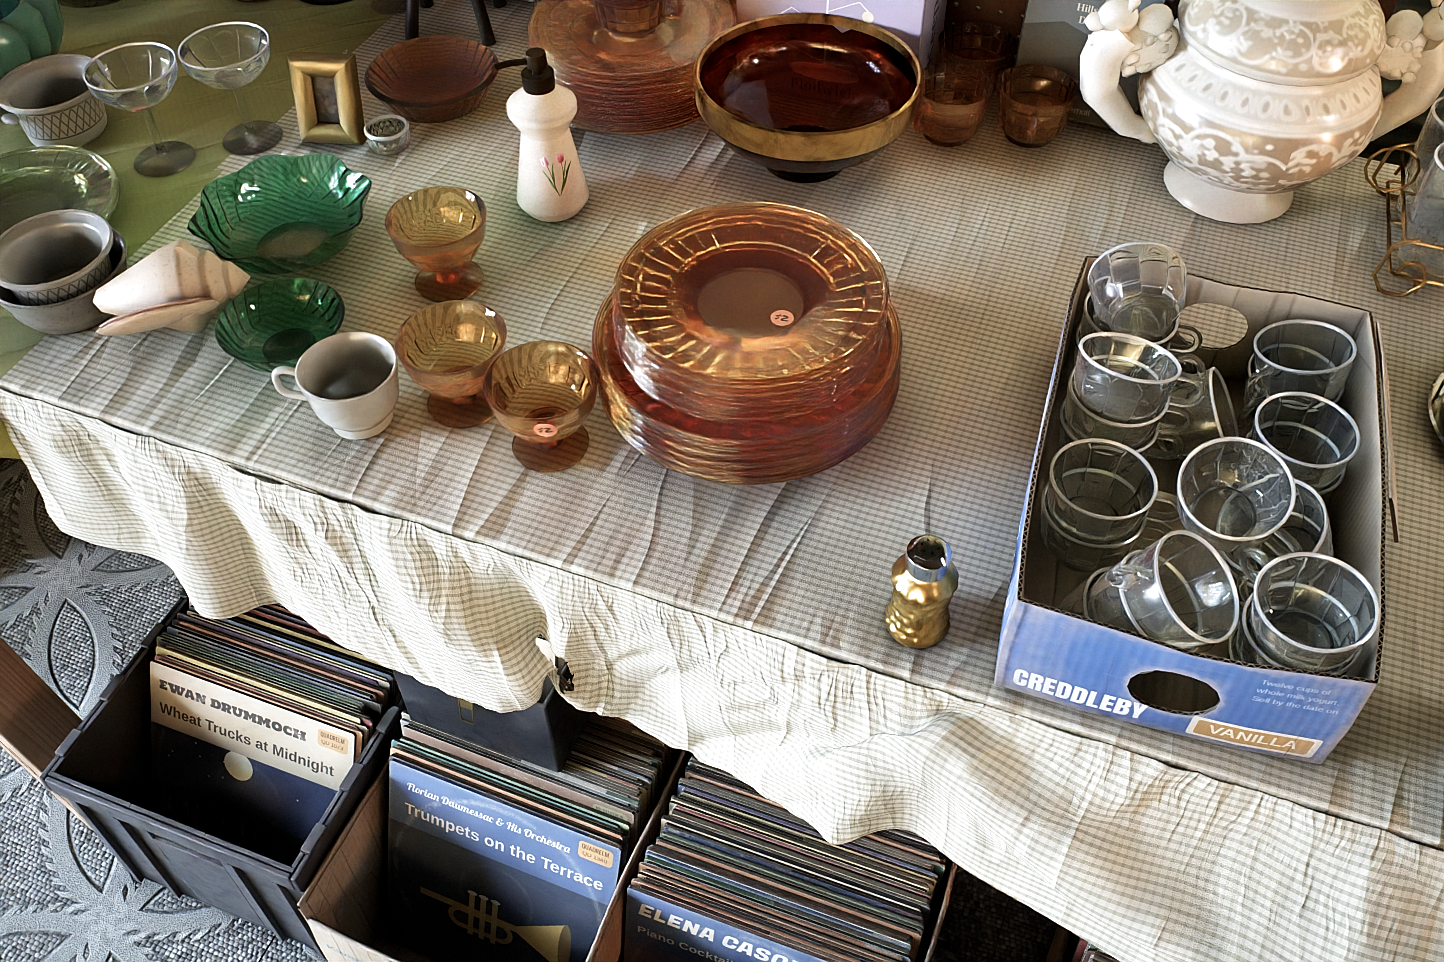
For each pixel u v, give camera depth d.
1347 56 1.149
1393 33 1.212
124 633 2.080
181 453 1.130
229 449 1.116
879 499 1.073
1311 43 1.142
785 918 1.445
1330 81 1.160
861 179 1.366
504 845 1.581
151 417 1.141
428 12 1.603
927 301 1.236
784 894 1.460
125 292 1.157
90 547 2.198
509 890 1.610
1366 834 0.881
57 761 1.612
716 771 1.560
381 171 1.380
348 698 1.658
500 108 1.460
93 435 1.189
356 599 1.173
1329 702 0.848
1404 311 1.225
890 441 1.116
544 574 1.045
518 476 1.093
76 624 2.092
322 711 1.648
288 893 1.574
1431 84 1.238
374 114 1.454
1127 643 0.861
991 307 1.230
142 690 1.730
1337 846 0.888
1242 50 1.161
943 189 1.354
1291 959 0.890
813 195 1.348
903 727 0.981
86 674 2.028
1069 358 1.177
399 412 1.144
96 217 1.220
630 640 1.090
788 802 1.121
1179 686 0.946
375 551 1.106
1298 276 1.259
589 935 1.591
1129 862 0.933
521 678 1.142
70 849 1.832
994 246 1.291
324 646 1.712
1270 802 0.901
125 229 1.320
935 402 1.147
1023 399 1.149
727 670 1.047
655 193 1.351
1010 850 0.976
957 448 1.110
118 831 1.668
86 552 2.191
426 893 1.668
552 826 1.538
